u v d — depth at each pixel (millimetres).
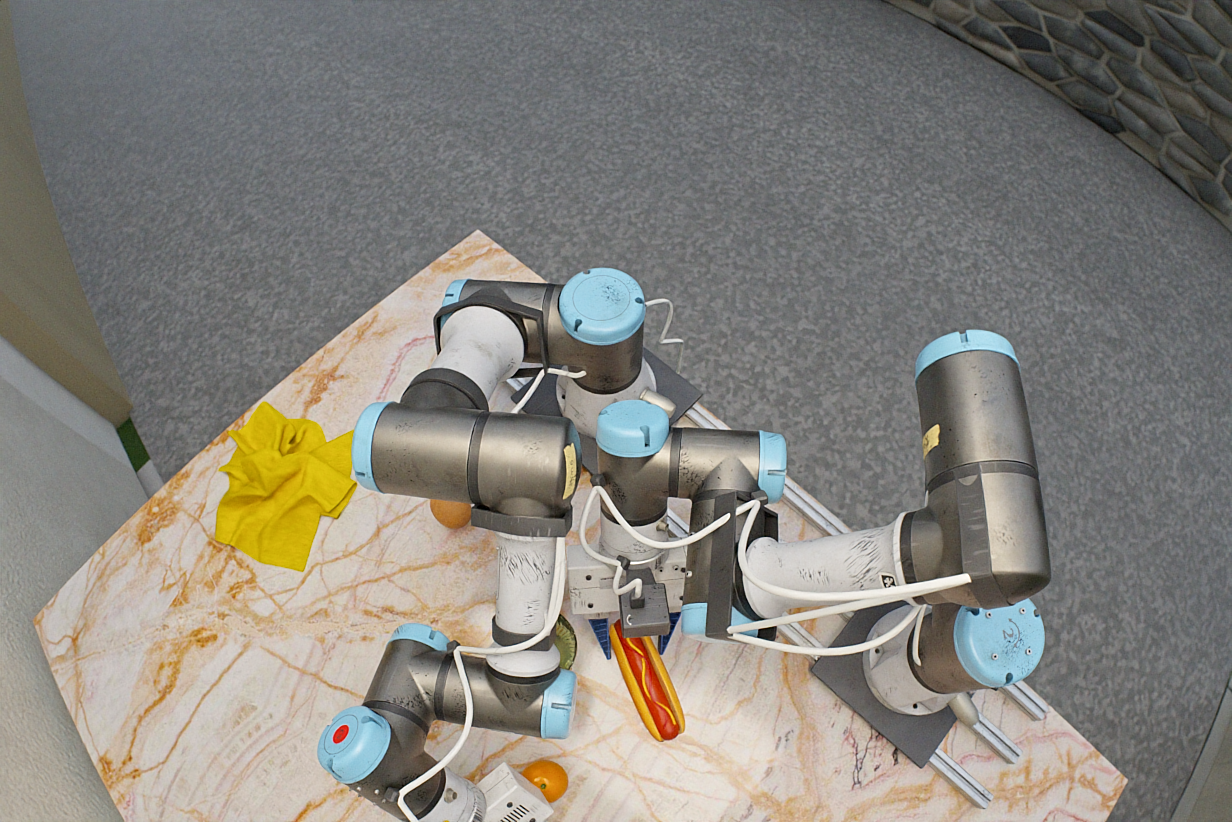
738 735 646
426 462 455
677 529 738
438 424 463
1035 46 2388
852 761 623
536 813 524
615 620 713
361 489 799
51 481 1144
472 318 610
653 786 626
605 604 615
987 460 330
